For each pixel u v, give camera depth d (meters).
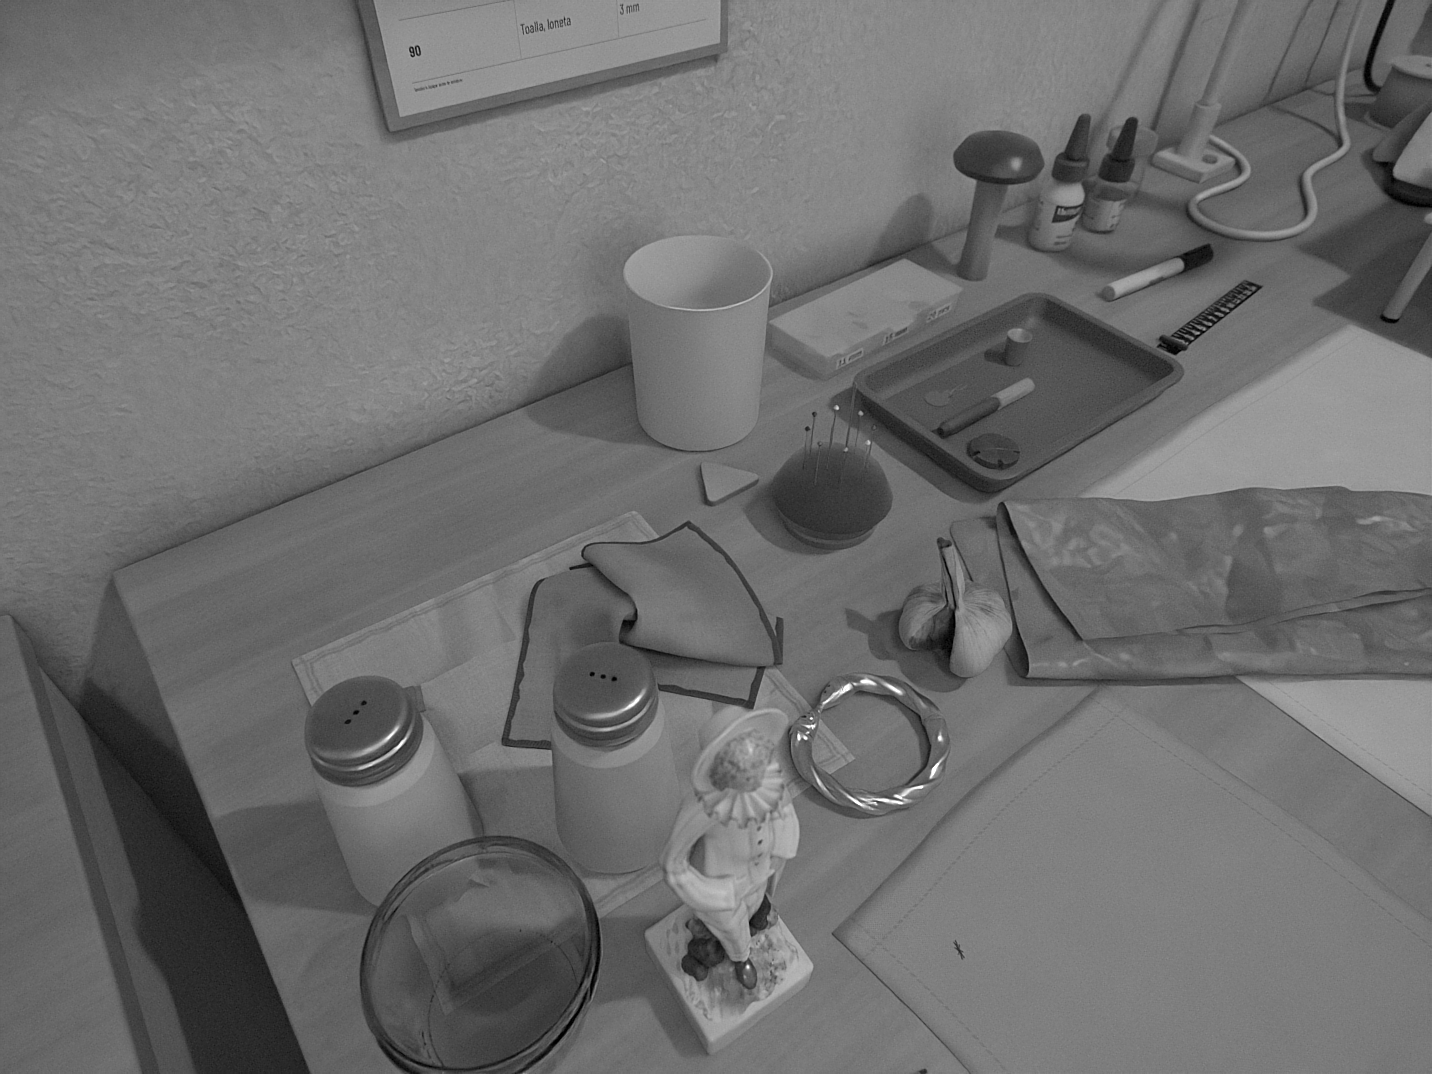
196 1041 0.458
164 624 0.502
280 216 0.479
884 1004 0.369
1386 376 0.683
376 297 0.537
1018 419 0.636
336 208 0.494
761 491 0.585
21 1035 0.358
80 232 0.430
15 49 0.380
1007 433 0.624
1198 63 0.935
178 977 0.485
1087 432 0.595
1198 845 0.419
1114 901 0.400
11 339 0.438
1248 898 0.402
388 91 0.470
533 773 0.439
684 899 0.291
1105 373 0.676
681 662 0.485
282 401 0.538
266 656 0.488
